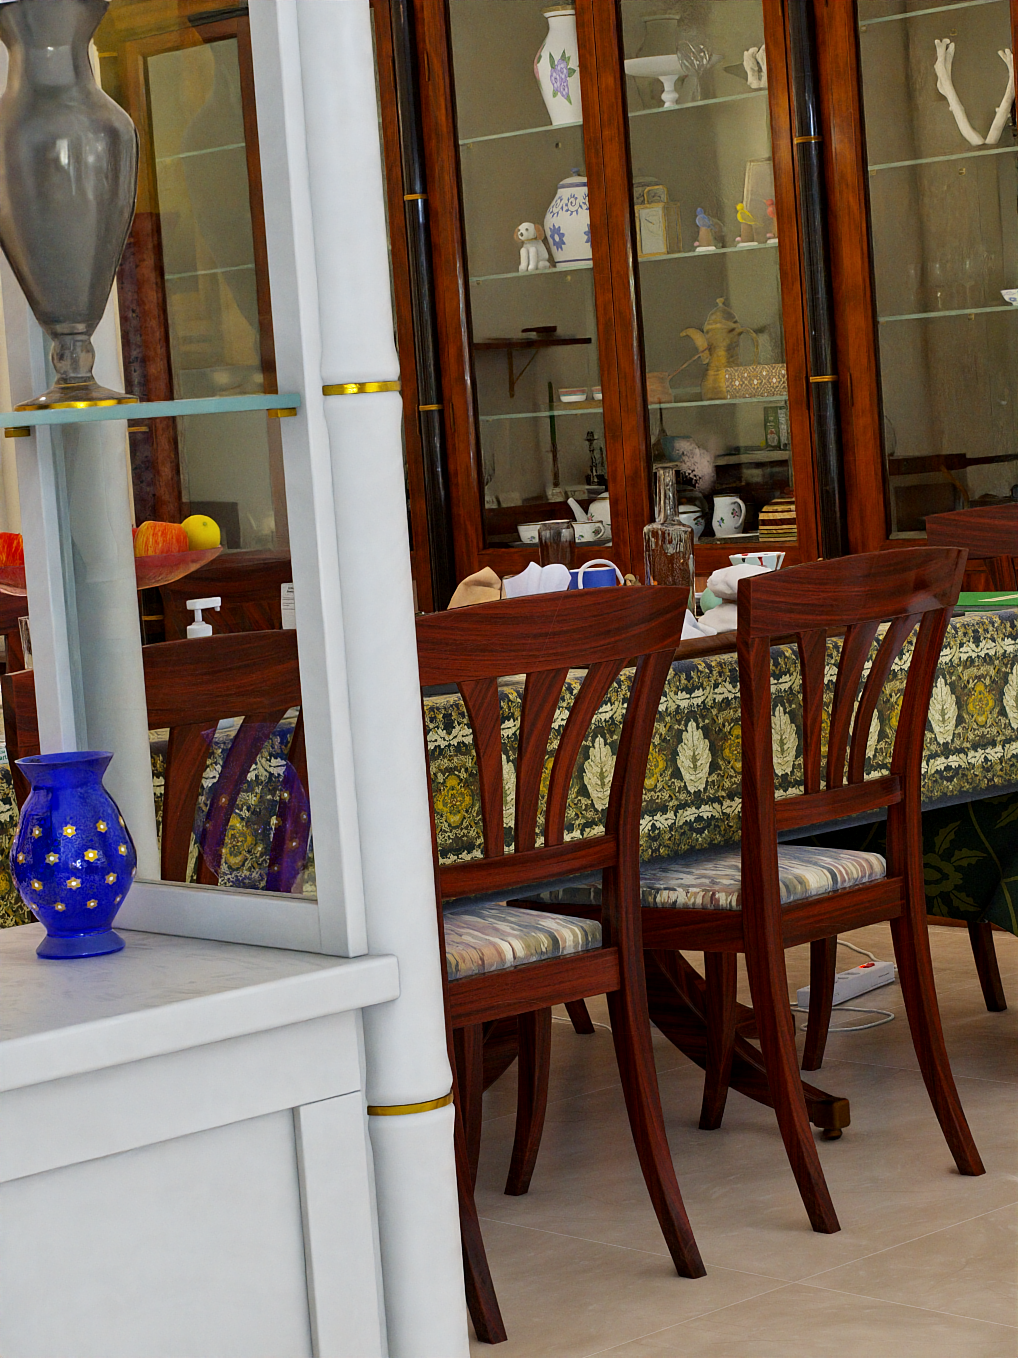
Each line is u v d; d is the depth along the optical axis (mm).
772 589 4176
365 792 2181
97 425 2399
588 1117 5067
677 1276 4114
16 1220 2007
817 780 4370
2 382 9779
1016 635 4927
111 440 2410
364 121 2154
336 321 2153
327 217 2147
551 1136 4954
